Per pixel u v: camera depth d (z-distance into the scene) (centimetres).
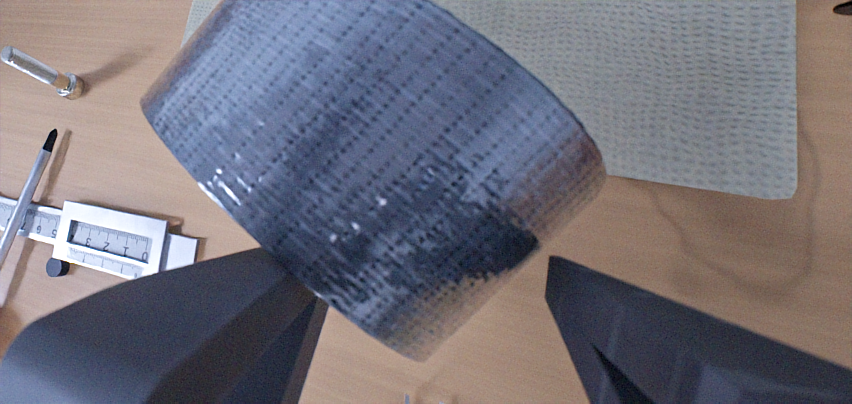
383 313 7.2
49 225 20.2
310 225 7.0
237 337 5.6
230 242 16.7
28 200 20.5
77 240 19.3
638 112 12.5
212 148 7.9
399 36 6.9
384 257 7.0
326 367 14.2
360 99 7.0
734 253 11.1
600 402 6.6
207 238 17.1
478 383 12.5
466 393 12.6
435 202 6.8
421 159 6.7
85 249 18.7
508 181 6.8
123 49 21.6
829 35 11.4
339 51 7.2
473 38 6.6
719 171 11.5
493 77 6.5
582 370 7.1
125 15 22.1
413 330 7.5
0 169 23.0
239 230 16.7
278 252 7.2
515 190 6.8
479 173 6.7
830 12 11.5
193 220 17.6
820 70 11.3
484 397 12.4
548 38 13.9
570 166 6.9
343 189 6.9
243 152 7.6
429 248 7.0
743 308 10.8
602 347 6.4
